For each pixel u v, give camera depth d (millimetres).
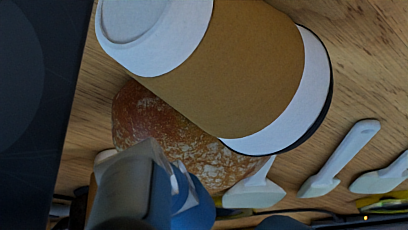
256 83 264
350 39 347
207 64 247
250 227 936
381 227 839
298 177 649
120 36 244
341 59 372
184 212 219
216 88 257
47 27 187
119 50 242
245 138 291
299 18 322
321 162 595
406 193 728
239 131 283
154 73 249
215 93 259
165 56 240
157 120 364
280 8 311
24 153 186
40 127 188
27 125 185
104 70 373
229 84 258
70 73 193
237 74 257
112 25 249
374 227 843
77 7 192
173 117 363
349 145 515
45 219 193
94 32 327
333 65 380
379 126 478
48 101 189
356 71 390
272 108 276
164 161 184
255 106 271
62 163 562
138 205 145
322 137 519
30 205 189
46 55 187
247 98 266
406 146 555
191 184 217
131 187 155
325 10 315
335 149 555
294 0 304
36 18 184
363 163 605
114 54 245
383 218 840
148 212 145
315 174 639
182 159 369
